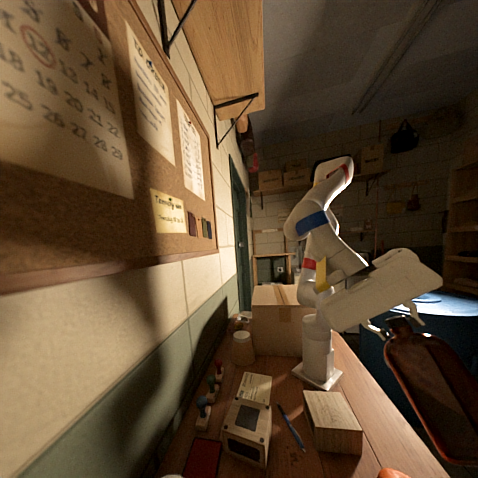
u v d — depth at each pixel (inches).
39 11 8.23
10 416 7.19
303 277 23.90
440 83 73.74
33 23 7.99
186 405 21.54
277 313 28.98
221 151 44.74
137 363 14.14
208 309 30.58
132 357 13.56
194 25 24.45
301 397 21.70
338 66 62.89
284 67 61.67
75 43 9.78
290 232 17.65
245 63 30.12
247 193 94.39
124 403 12.72
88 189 10.18
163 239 17.26
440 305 45.10
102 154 11.12
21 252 7.31
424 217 96.16
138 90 14.58
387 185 97.52
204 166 29.84
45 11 8.46
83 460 9.87
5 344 7.15
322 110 83.82
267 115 84.21
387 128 93.87
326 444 15.83
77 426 9.66
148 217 15.22
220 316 37.59
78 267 9.24
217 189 39.38
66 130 9.15
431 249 97.49
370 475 14.16
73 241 9.28
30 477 7.74
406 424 17.70
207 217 30.24
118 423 12.16
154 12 18.45
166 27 20.07
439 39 56.64
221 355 31.38
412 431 17.04
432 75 69.61
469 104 80.60
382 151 87.64
